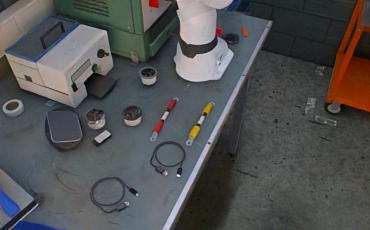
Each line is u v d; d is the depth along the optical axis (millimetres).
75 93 1034
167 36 1263
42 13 1186
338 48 2448
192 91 1119
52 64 974
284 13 2439
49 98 1086
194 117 1042
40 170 911
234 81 1152
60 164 925
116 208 830
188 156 943
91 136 991
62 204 844
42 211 831
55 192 867
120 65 1209
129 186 879
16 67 1040
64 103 1066
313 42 2498
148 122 1028
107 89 1097
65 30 1141
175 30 1356
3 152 951
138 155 946
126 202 842
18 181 888
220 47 1146
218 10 1457
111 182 887
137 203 847
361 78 2200
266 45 2683
